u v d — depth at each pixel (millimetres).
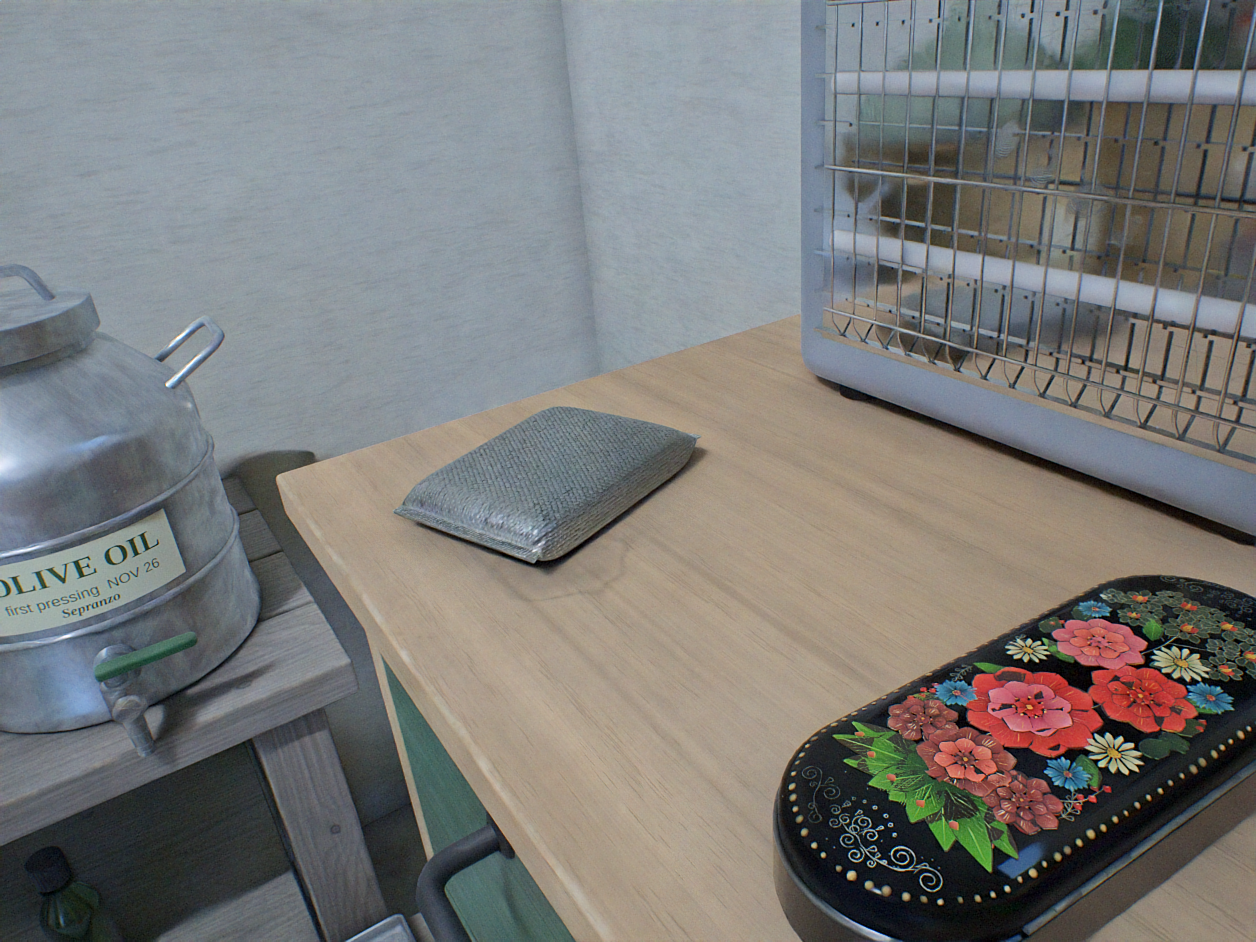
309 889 832
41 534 631
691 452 426
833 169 413
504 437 430
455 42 1068
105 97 904
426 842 565
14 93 865
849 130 409
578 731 279
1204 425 316
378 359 1152
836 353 463
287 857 987
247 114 978
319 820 810
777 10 825
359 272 1101
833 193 418
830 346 465
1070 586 321
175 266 991
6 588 638
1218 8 270
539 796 257
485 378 1243
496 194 1161
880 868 190
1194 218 297
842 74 397
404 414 1197
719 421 475
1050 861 189
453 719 289
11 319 642
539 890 345
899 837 195
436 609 344
